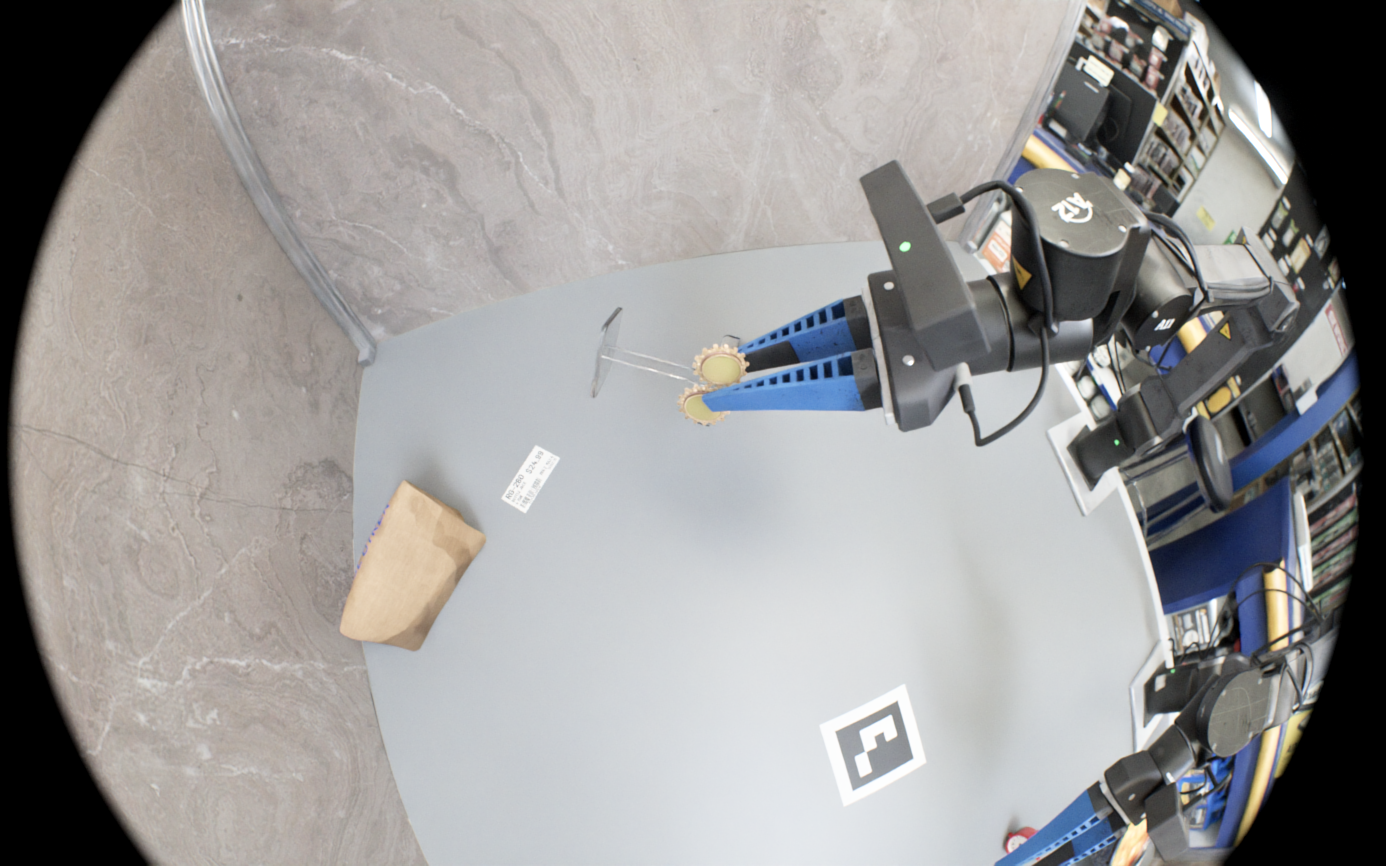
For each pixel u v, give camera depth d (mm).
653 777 286
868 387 209
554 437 417
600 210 429
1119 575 361
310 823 127
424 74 215
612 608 350
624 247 490
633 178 403
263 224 227
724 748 300
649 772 288
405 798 247
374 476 387
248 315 222
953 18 232
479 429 417
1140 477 864
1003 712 302
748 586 363
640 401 438
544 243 445
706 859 250
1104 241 93
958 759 284
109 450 65
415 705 293
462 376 445
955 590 362
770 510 394
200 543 144
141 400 98
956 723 302
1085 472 414
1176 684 218
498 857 234
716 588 361
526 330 475
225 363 193
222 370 189
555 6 204
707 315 493
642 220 461
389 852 182
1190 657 471
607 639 338
